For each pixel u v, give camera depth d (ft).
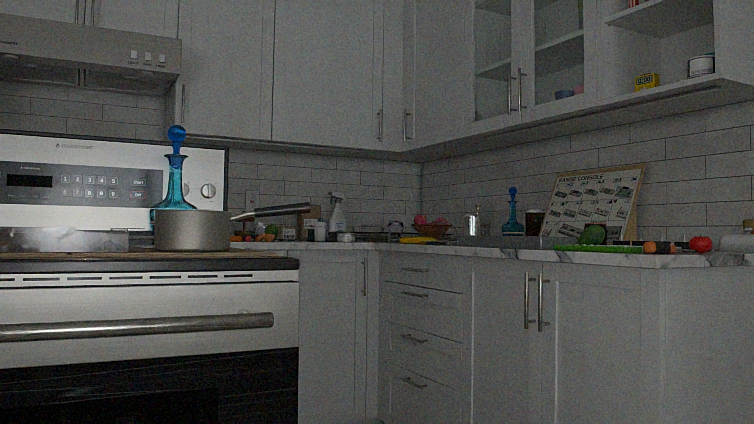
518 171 8.972
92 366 2.815
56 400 2.734
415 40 9.841
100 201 4.568
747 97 5.708
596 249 5.088
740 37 5.187
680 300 4.647
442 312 7.312
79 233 3.100
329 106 9.509
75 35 7.238
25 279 2.821
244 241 8.066
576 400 5.303
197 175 4.945
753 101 5.786
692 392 4.695
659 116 6.731
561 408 5.464
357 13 9.802
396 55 10.108
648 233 6.863
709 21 6.118
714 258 4.774
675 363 4.598
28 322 2.688
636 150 7.049
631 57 6.468
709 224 6.179
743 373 5.053
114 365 2.862
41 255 2.884
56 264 2.760
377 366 8.761
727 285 4.965
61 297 2.758
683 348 4.651
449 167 10.656
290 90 9.199
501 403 6.242
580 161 7.852
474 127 8.246
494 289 6.417
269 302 3.245
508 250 5.968
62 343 2.753
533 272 5.833
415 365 7.793
